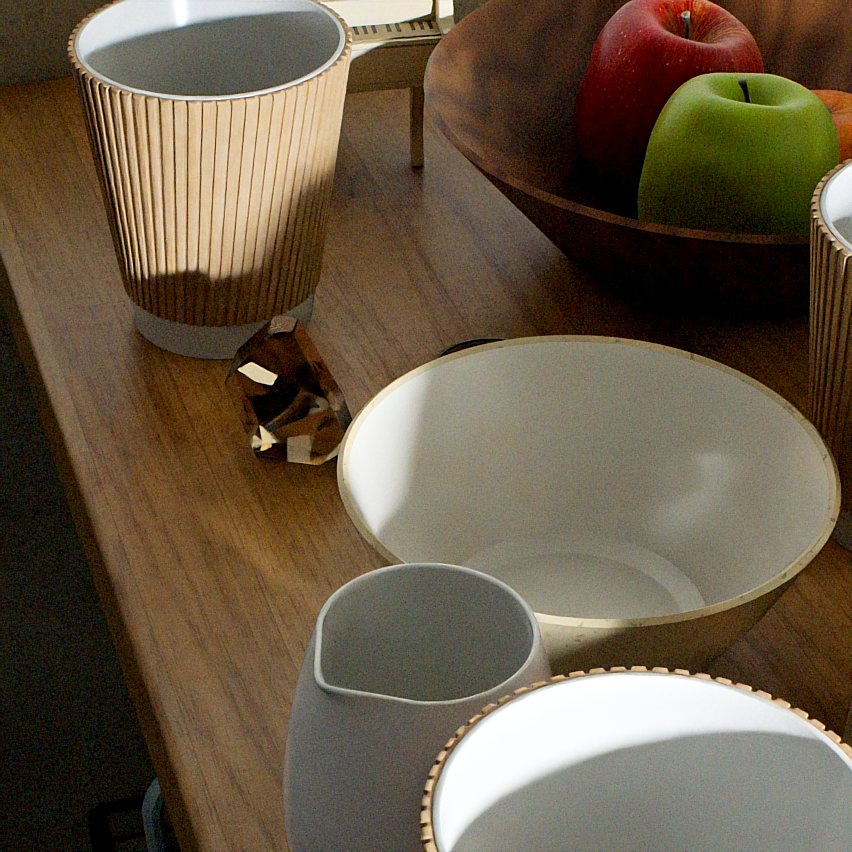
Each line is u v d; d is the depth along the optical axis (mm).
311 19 765
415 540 657
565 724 484
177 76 792
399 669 580
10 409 1094
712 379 660
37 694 1228
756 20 885
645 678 479
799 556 586
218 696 646
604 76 814
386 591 552
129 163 734
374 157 911
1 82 976
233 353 788
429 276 835
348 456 625
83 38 746
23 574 1167
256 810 608
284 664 657
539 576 676
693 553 668
